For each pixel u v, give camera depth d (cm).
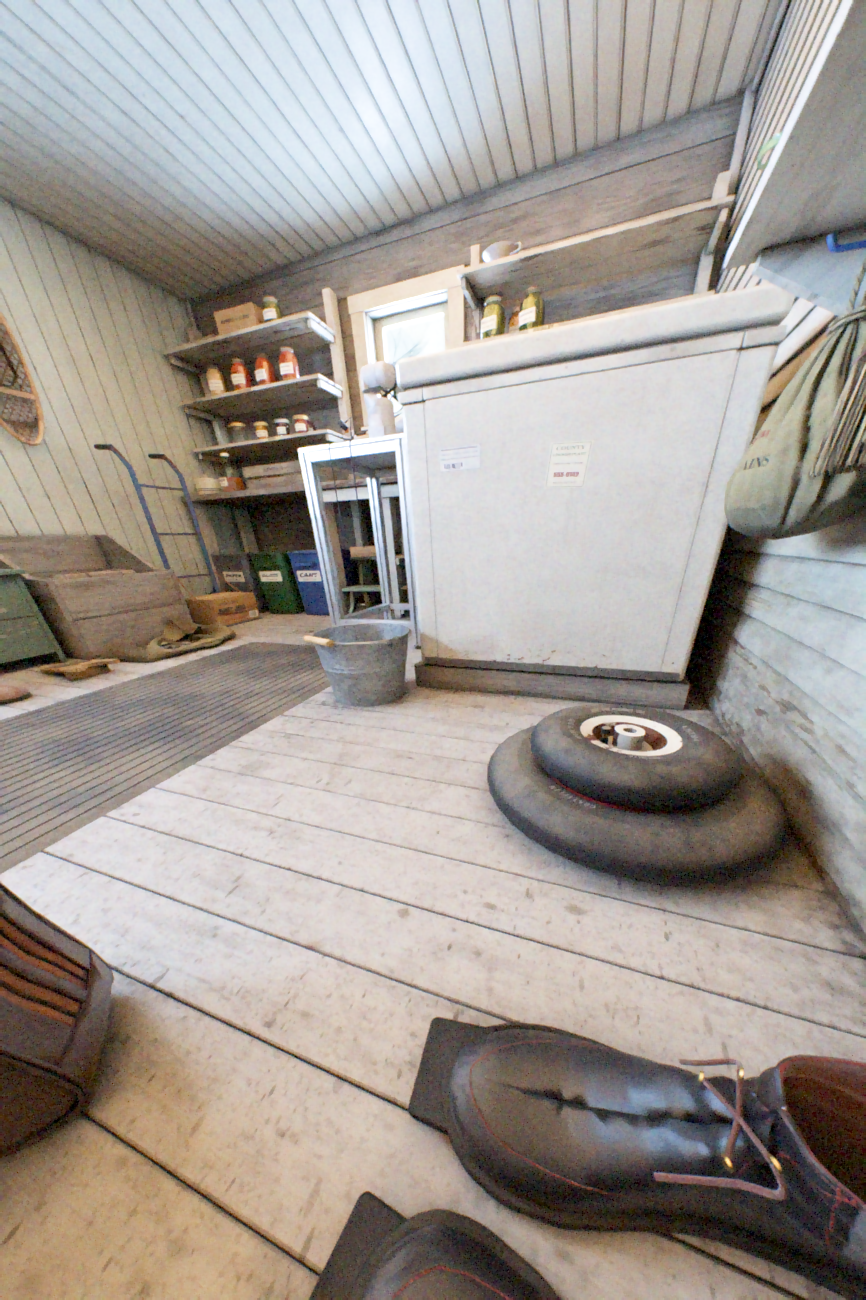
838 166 36.0
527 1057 29.6
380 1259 22.4
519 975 38.4
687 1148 23.1
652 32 114.0
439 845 55.2
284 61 115.2
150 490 214.1
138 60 112.7
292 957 40.9
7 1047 25.0
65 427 177.3
